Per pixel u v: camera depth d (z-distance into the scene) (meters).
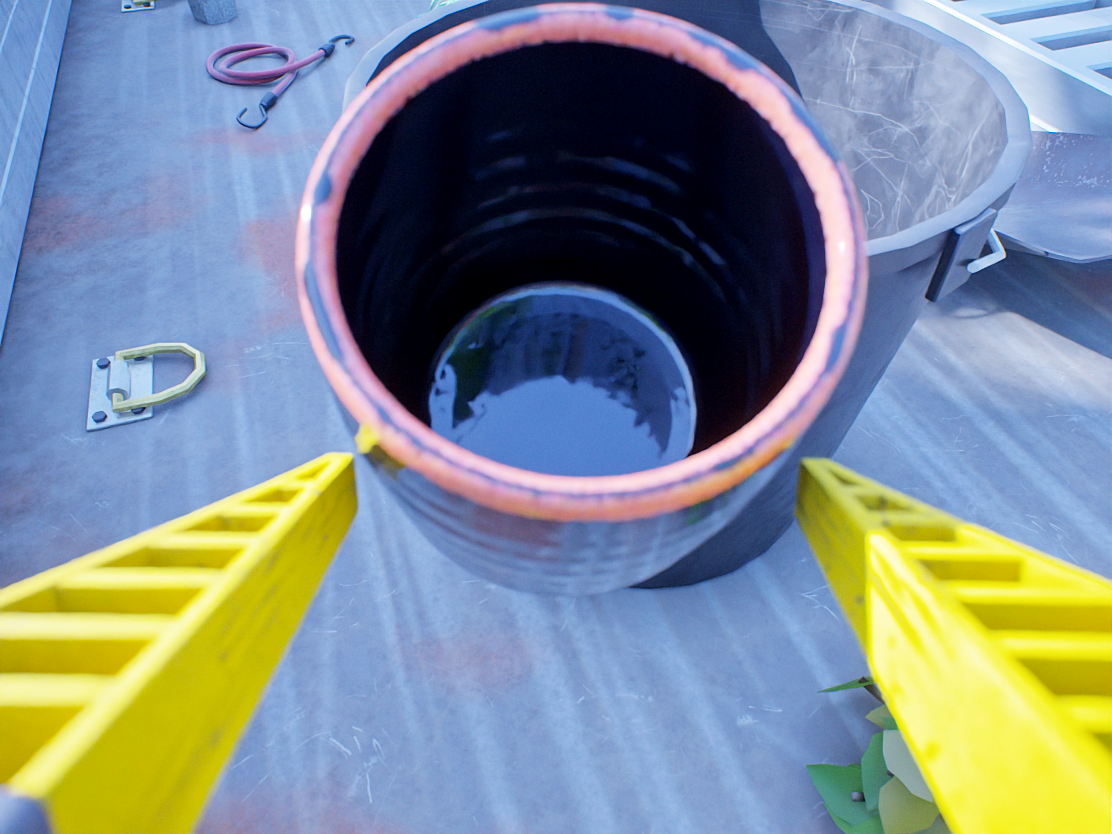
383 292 0.141
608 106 0.129
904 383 0.609
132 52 1.064
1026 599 0.079
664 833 0.388
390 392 0.156
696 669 0.447
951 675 0.073
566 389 0.177
